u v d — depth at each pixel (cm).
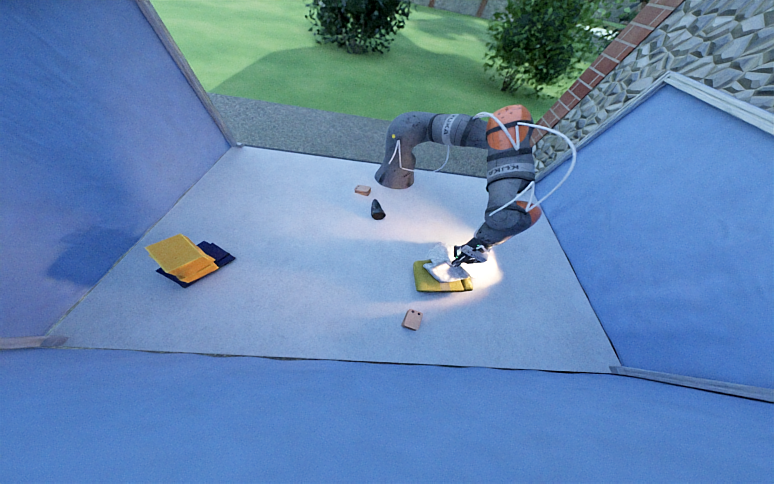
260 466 17.0
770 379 50.9
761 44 71.3
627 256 82.8
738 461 22.3
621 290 82.9
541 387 48.6
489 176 69.5
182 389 33.6
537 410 34.7
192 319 68.4
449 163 296.3
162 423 23.3
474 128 75.3
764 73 69.6
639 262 78.7
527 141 62.3
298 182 112.6
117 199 72.8
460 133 76.3
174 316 68.2
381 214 101.7
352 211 105.5
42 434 19.5
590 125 125.5
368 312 77.2
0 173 49.0
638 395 47.5
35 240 56.2
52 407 24.9
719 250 61.6
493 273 94.8
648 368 71.3
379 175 117.9
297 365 57.3
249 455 18.3
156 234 84.2
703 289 63.1
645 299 75.1
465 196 124.5
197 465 16.7
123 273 73.9
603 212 94.1
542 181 131.2
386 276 86.8
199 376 40.8
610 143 95.9
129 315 66.7
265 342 67.4
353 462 18.5
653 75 99.4
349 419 26.8
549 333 81.7
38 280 57.9
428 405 33.3
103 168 67.0
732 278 58.8
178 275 69.4
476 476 17.6
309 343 68.8
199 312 69.9
